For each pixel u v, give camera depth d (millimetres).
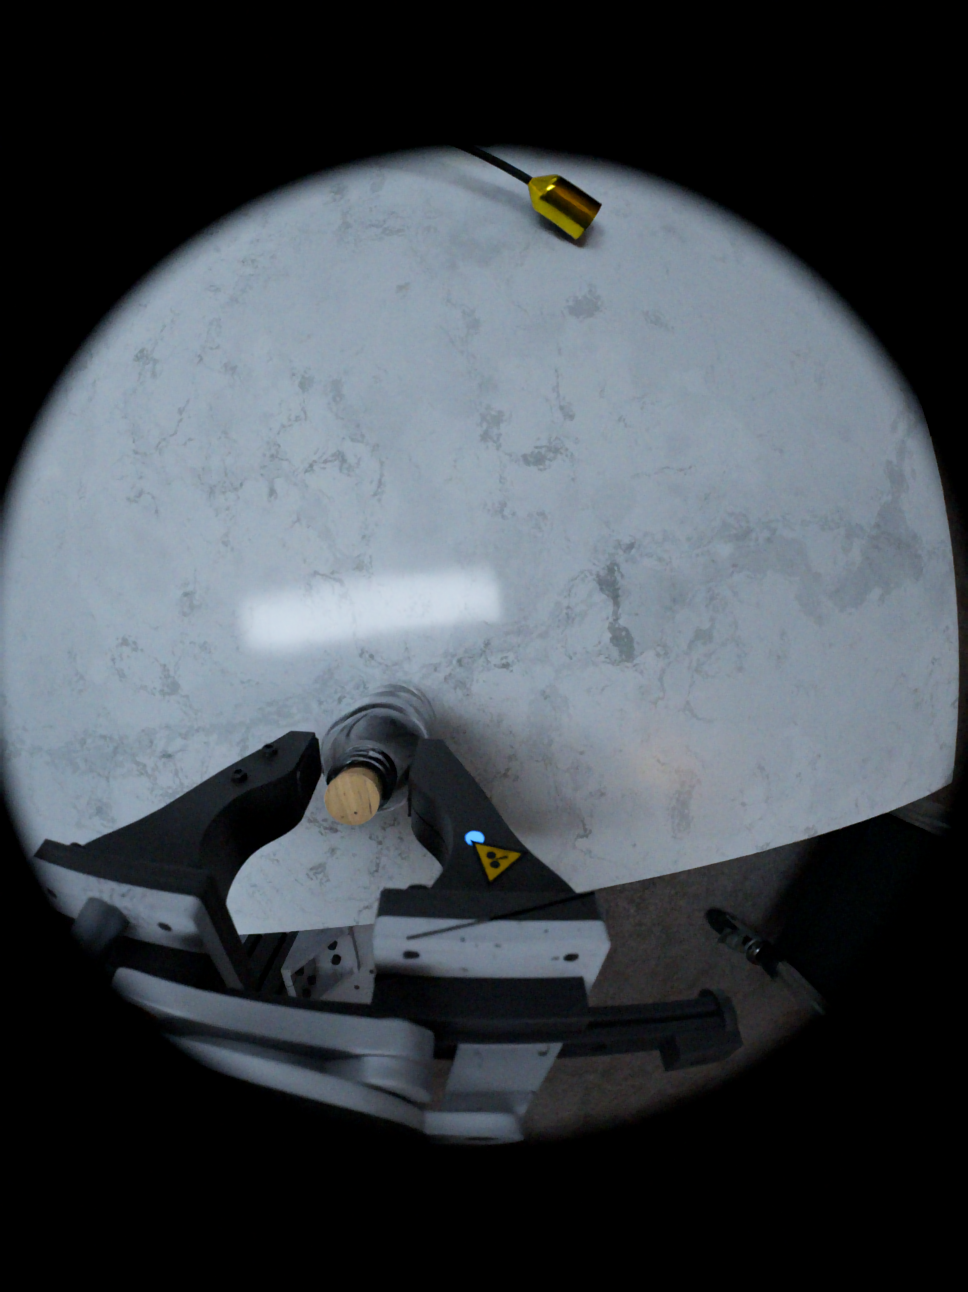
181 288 197
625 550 222
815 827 239
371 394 209
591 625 223
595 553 221
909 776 243
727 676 229
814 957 748
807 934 794
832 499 228
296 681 214
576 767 226
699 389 220
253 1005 58
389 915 75
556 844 228
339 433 209
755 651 230
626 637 224
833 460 227
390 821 221
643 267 214
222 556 208
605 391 216
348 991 465
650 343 217
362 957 463
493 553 217
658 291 215
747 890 1017
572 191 182
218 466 206
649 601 224
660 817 231
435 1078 992
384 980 75
